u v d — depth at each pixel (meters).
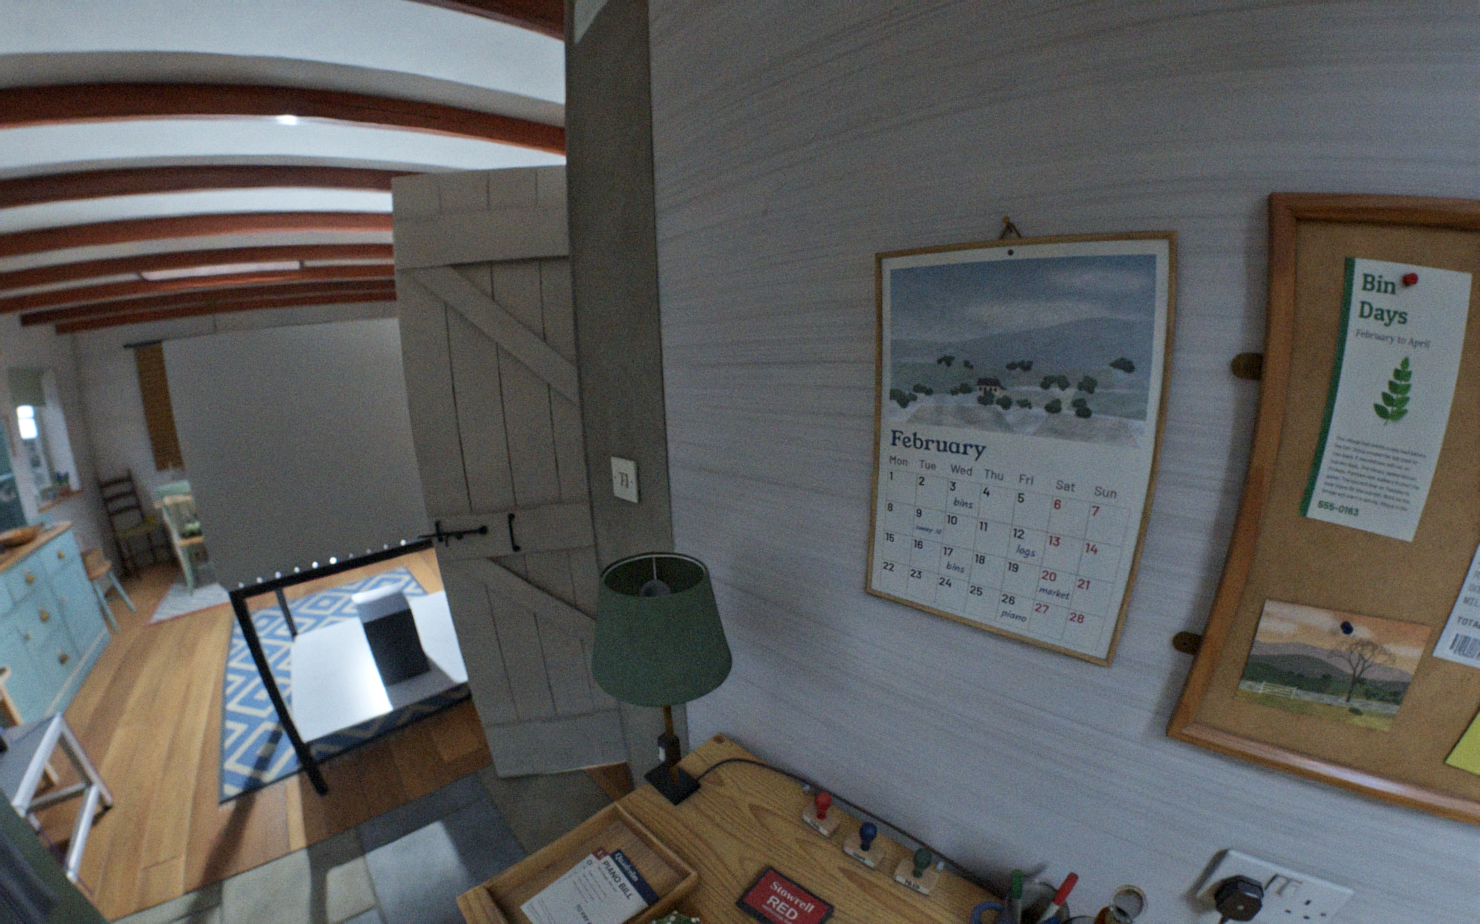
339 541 1.375
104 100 0.656
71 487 2.544
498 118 1.491
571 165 0.908
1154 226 0.310
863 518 0.601
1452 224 0.134
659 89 0.686
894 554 0.571
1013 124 0.369
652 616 0.591
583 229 0.918
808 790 0.741
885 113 0.455
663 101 0.687
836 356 0.581
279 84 0.975
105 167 0.972
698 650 0.614
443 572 1.350
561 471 1.371
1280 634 0.277
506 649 1.456
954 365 0.472
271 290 3.228
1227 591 0.304
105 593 2.685
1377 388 0.203
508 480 1.338
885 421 0.545
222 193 1.508
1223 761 0.322
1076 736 0.437
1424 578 0.186
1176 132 0.273
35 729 0.840
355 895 1.035
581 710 1.575
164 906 0.796
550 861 0.603
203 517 1.070
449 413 1.253
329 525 1.347
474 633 1.417
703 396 0.768
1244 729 0.302
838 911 0.528
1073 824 0.444
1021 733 0.486
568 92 0.868
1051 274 0.381
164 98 0.772
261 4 0.662
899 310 0.502
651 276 0.795
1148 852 0.377
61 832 0.853
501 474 1.329
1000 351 0.434
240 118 0.956
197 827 1.100
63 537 1.794
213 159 1.230
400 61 1.051
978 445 0.471
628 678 0.602
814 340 0.598
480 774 1.584
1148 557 0.369
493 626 1.428
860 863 0.598
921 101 0.423
